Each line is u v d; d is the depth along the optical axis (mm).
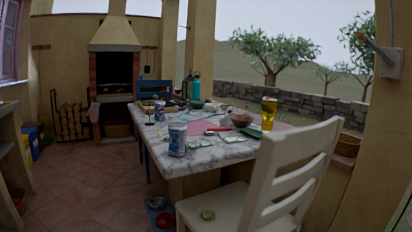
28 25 1793
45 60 2122
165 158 628
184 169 601
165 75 2969
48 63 2160
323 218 757
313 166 499
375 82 543
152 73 3089
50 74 2214
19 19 1644
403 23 405
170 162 603
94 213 1153
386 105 513
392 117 494
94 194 1369
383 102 522
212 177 1250
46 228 856
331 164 716
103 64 2573
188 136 858
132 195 1453
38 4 1979
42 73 2137
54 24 2063
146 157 1599
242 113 1491
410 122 433
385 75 474
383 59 453
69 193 1298
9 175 976
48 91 2246
